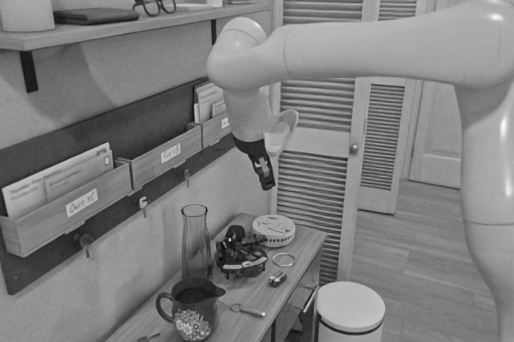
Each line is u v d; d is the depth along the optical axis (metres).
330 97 1.780
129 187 0.967
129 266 1.103
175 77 1.134
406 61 0.509
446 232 3.042
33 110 0.781
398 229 3.073
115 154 0.969
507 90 0.531
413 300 2.412
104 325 1.057
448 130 3.510
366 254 2.800
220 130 1.282
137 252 1.122
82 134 0.875
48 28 0.666
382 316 1.667
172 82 1.127
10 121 0.746
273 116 0.791
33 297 0.854
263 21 1.525
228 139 1.423
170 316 1.056
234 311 1.126
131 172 0.970
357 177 1.795
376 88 2.964
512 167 0.516
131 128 1.000
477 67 0.471
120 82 0.961
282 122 0.782
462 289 2.498
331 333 1.661
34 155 0.785
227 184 1.501
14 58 0.732
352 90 1.695
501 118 0.533
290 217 1.976
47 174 0.805
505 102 0.532
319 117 1.758
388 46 0.515
